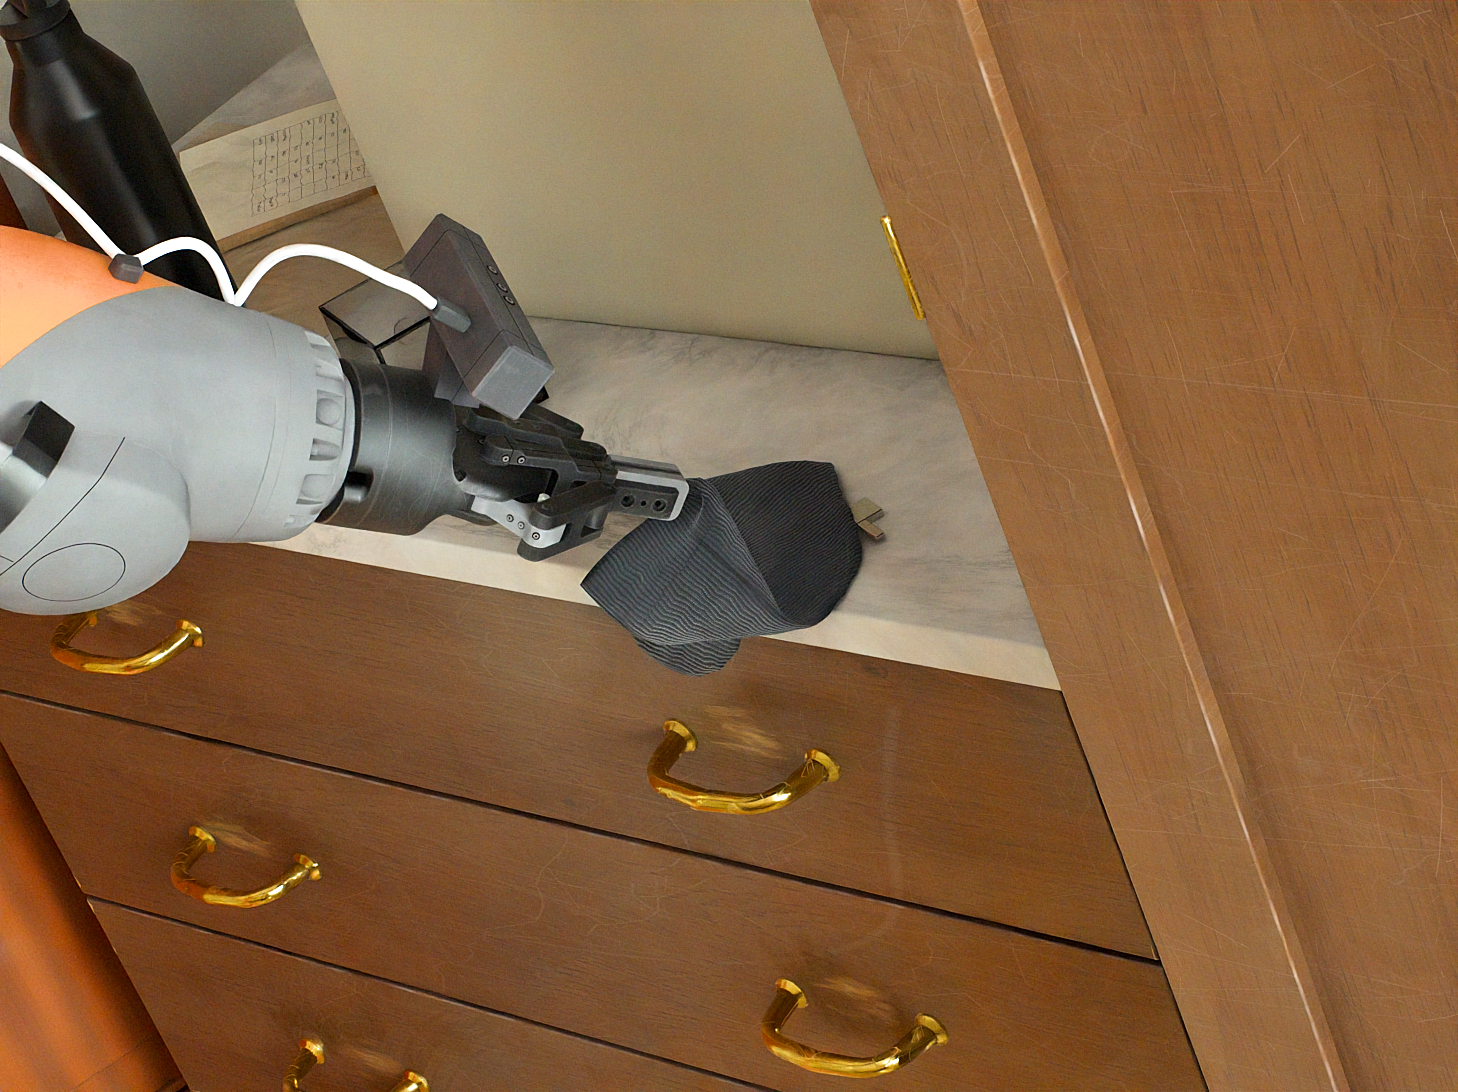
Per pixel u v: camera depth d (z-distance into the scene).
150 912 2.548
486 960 2.297
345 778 2.267
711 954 2.133
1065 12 1.337
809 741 1.947
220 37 2.740
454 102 2.123
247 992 2.524
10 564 1.648
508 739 2.126
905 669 1.860
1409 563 1.400
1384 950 1.546
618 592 1.852
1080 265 1.411
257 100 2.592
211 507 1.715
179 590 2.252
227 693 2.292
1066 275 1.416
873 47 1.395
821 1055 2.043
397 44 2.122
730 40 1.954
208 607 2.243
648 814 2.084
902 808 1.933
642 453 2.032
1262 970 1.590
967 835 1.912
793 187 1.994
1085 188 1.384
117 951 2.609
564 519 1.772
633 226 2.094
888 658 1.843
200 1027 2.601
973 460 1.917
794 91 1.948
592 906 2.181
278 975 2.480
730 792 1.949
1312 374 1.371
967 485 1.900
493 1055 2.365
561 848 2.163
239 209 2.438
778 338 2.077
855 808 1.959
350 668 2.185
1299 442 1.397
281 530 1.744
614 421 2.070
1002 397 1.470
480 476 1.773
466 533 2.024
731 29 1.949
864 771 1.934
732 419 2.030
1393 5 1.246
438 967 2.340
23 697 2.466
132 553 1.667
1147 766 1.554
